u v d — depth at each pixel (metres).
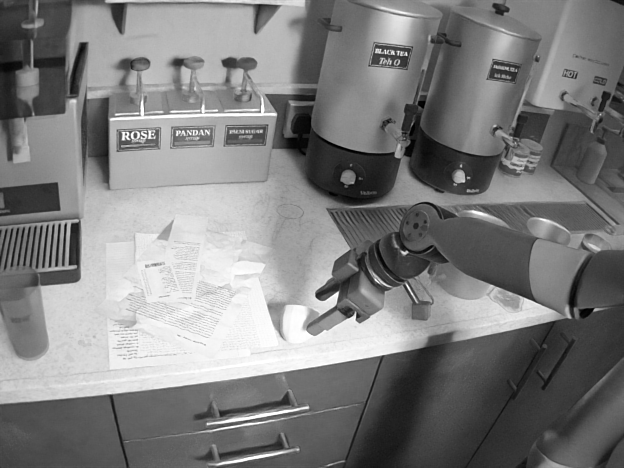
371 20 0.937
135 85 1.071
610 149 1.829
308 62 1.221
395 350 0.881
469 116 1.164
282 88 1.207
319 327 0.784
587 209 1.448
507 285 0.600
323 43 1.204
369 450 1.117
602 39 1.207
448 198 1.295
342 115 1.059
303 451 1.015
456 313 0.954
